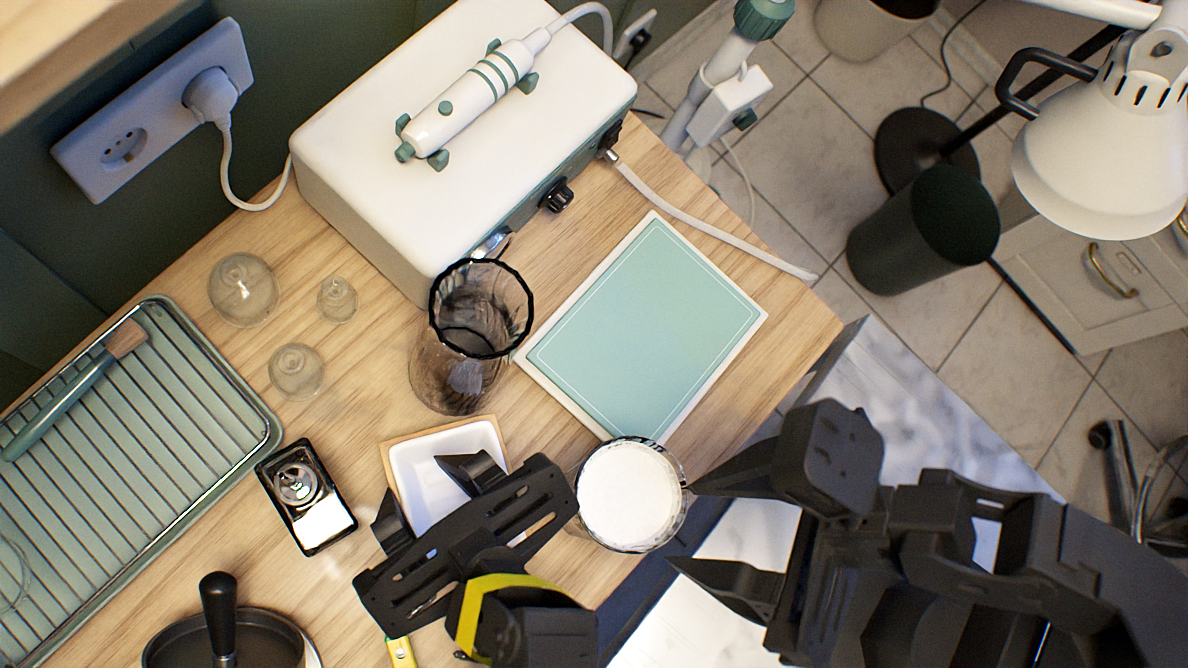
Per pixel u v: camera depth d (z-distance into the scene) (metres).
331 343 0.697
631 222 0.774
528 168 0.638
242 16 0.556
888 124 1.813
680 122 1.013
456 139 0.632
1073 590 0.357
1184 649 0.343
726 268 0.783
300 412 0.679
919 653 0.650
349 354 0.698
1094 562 0.362
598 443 0.722
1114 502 1.745
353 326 0.703
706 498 1.562
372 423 0.689
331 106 0.620
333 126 0.615
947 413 0.797
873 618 0.719
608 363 0.724
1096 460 1.759
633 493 0.591
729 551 0.723
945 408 0.797
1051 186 0.687
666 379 0.731
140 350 0.661
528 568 0.687
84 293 0.677
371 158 0.615
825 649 0.425
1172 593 0.359
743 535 0.729
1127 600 0.353
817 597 0.418
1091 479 1.745
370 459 0.682
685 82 1.758
